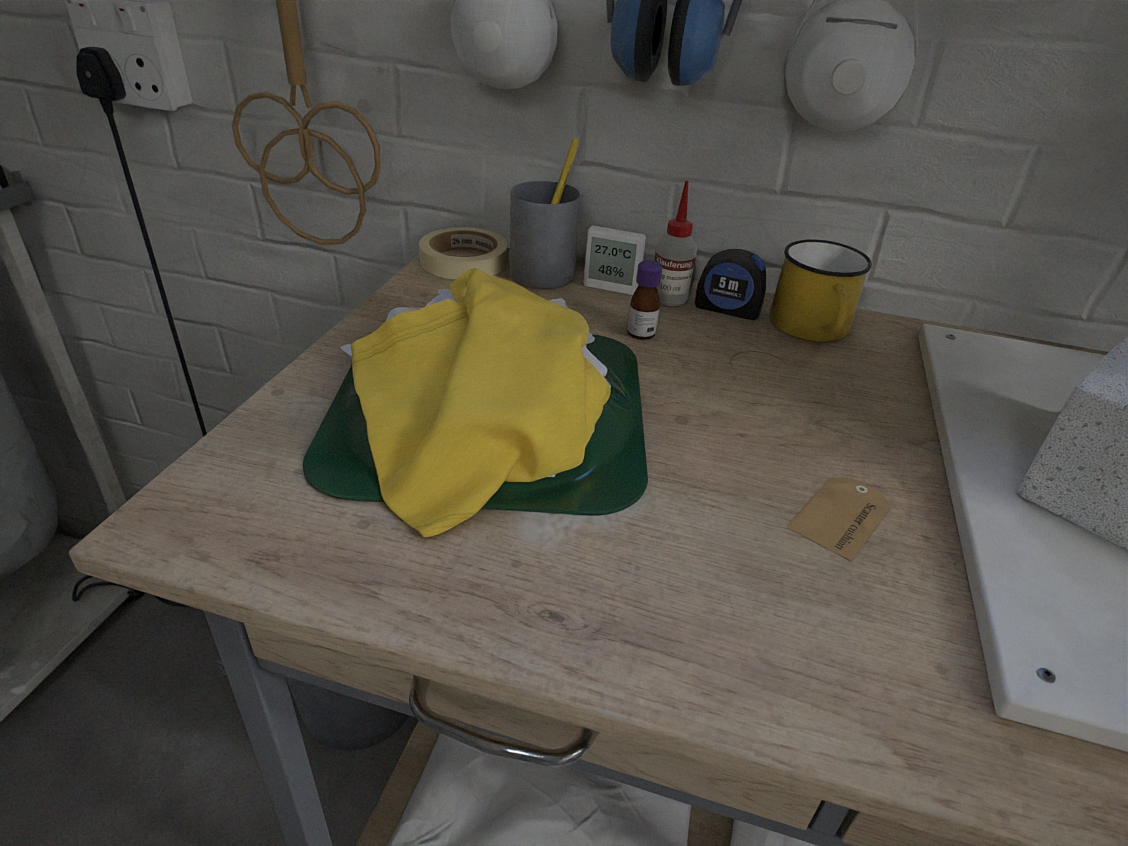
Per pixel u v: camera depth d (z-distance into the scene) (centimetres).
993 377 70.0
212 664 144.6
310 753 131.1
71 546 157.5
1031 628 45.4
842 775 38.9
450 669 43.1
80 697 137.4
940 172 75.5
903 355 76.2
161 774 126.6
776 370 72.3
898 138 74.9
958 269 80.3
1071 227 74.8
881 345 77.7
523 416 53.2
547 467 53.7
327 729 127.2
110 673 141.8
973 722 41.9
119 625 150.8
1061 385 69.4
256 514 52.2
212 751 130.4
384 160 92.9
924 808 37.7
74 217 113.4
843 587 49.7
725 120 78.7
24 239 119.2
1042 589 48.1
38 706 135.5
